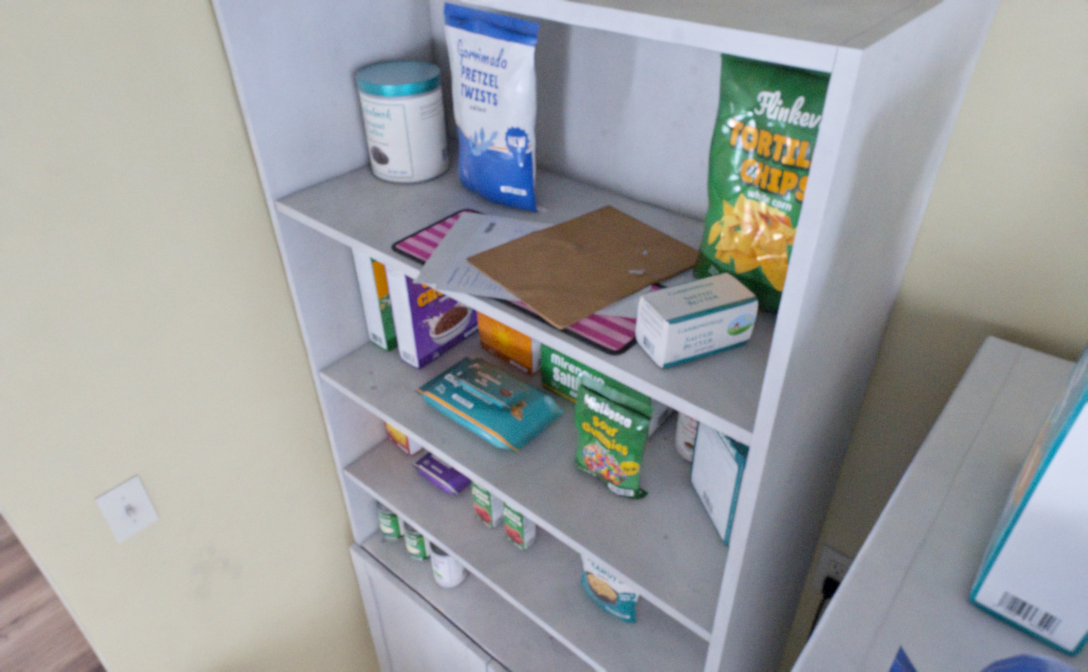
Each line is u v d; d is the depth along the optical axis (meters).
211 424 1.351
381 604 1.766
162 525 1.352
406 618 1.691
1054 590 0.546
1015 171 0.833
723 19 0.584
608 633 1.248
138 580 1.359
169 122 1.095
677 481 1.166
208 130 1.144
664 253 1.035
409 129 1.193
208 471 1.385
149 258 1.147
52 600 2.552
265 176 1.168
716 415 0.766
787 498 0.915
